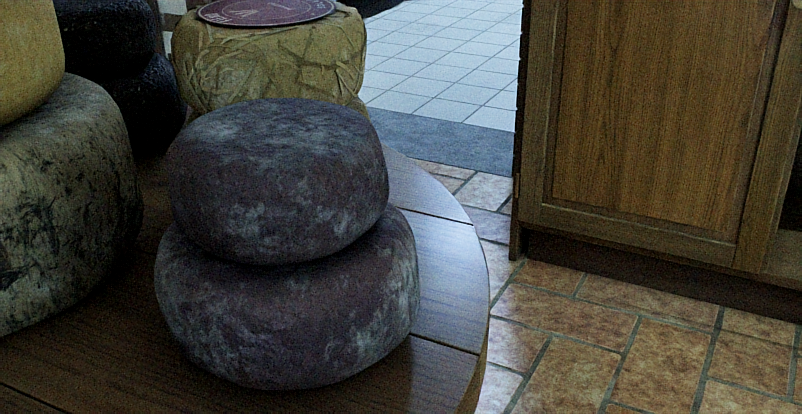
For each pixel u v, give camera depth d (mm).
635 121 1619
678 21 1499
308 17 474
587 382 1522
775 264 1667
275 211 311
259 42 447
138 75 578
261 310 323
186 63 466
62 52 404
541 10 1612
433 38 3785
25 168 359
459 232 481
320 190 313
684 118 1569
